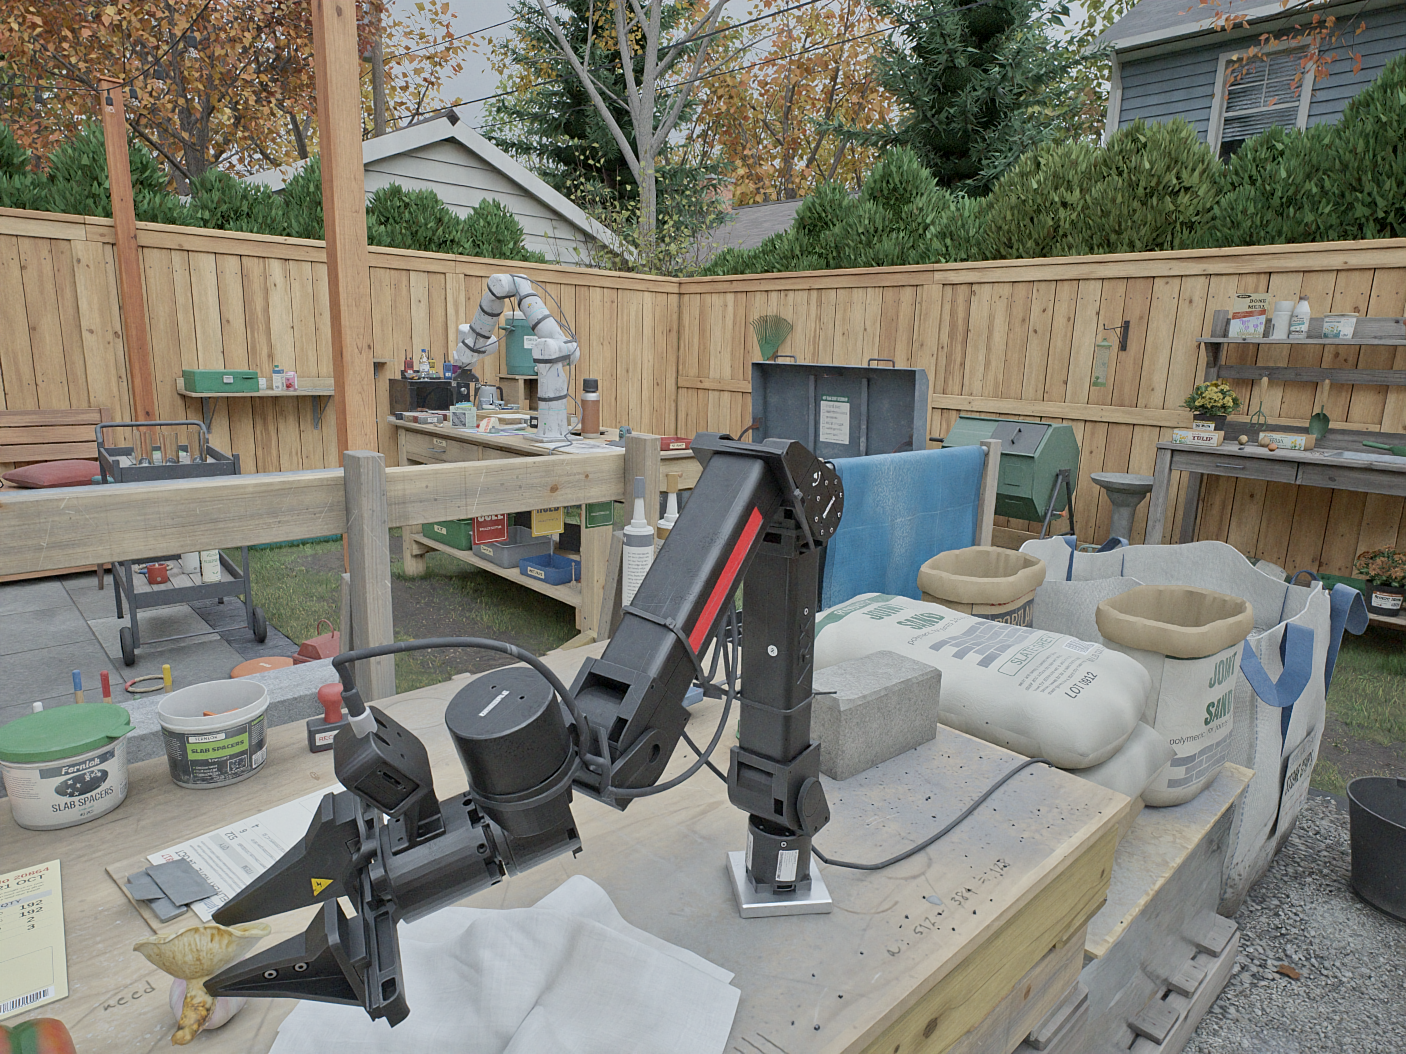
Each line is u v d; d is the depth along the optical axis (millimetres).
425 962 679
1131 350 4831
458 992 645
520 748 455
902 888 812
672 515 1407
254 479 1170
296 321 5408
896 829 912
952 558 1975
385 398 5886
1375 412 4060
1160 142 5475
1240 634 1539
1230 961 1746
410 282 5865
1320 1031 1644
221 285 5087
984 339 5475
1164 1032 1474
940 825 922
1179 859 1399
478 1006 613
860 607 1621
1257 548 4490
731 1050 618
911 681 1072
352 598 1266
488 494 1403
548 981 645
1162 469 4198
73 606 3928
